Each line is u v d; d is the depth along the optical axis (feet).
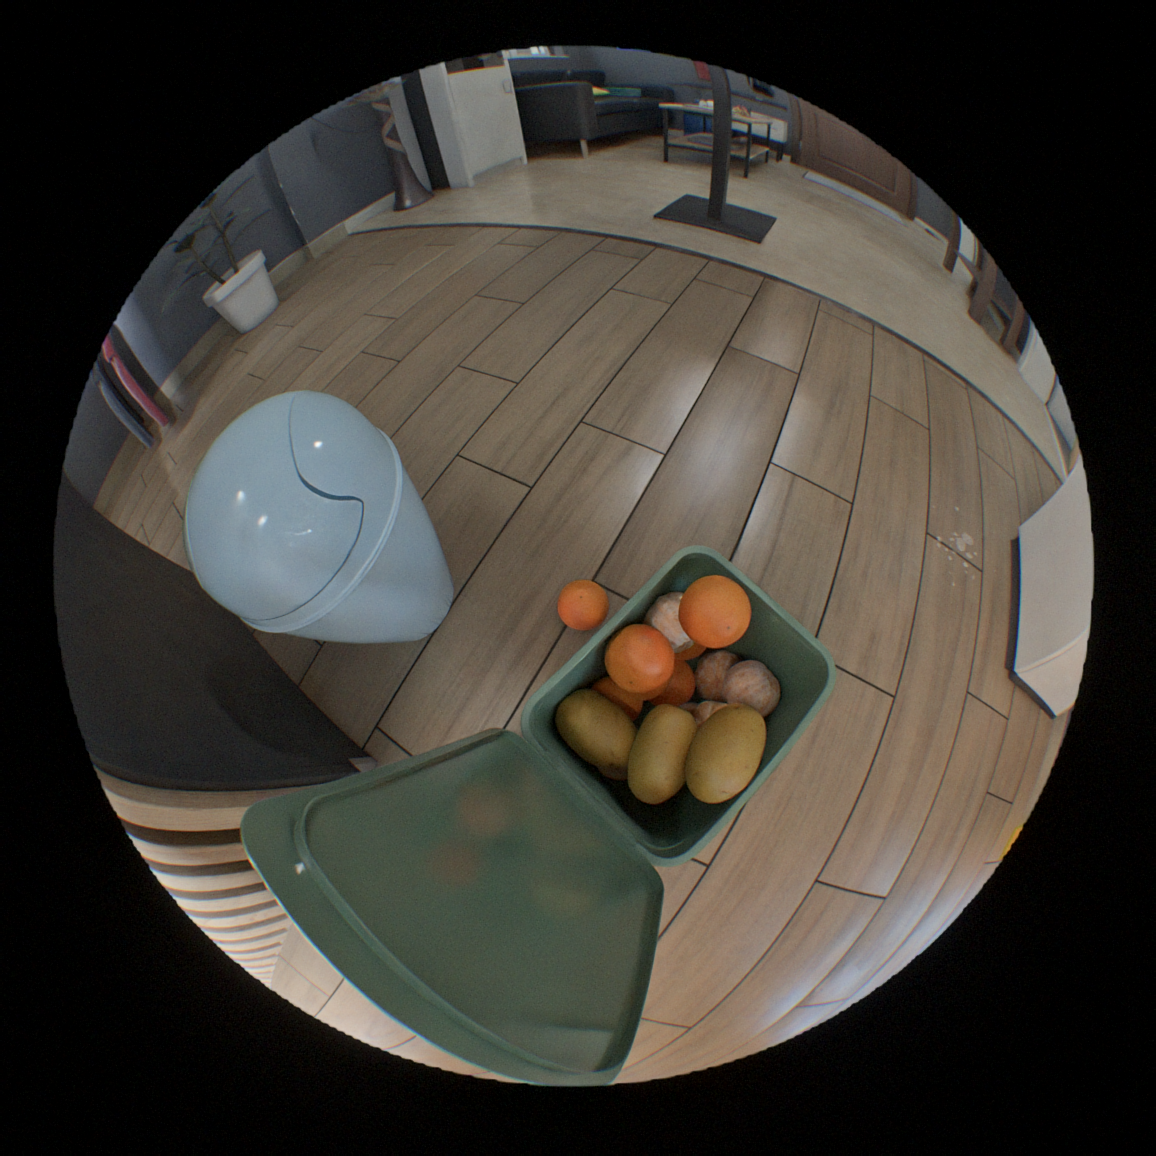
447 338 2.718
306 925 0.251
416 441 2.320
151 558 1.453
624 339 2.514
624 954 0.526
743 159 3.932
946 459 1.958
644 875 0.838
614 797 1.279
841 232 3.392
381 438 1.116
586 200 3.767
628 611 1.169
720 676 1.458
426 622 1.657
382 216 4.580
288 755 1.135
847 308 2.594
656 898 0.759
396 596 1.256
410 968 0.290
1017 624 1.424
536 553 1.953
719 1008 0.991
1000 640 1.477
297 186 3.007
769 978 1.034
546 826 0.780
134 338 2.209
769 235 3.198
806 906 1.186
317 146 2.643
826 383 2.248
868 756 1.421
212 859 0.615
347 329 3.020
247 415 0.869
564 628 1.805
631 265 2.941
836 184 4.827
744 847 1.356
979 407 2.128
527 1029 0.271
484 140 4.009
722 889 1.292
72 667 0.333
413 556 1.269
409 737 1.663
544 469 2.144
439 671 1.772
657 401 2.262
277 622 0.952
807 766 1.453
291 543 0.826
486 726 1.661
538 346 2.556
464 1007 0.269
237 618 1.935
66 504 0.598
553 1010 0.328
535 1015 0.305
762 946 1.134
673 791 1.080
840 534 1.841
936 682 1.484
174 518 2.430
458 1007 0.265
